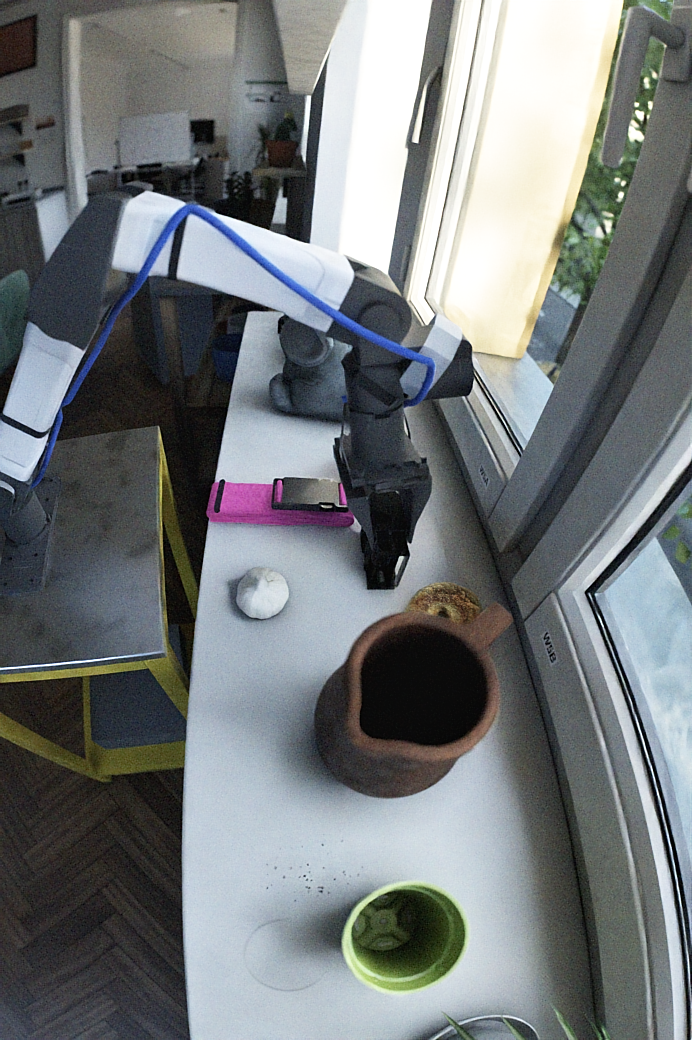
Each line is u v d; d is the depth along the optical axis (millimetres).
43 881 702
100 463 616
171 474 1755
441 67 545
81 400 2064
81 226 230
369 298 317
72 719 1042
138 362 2354
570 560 363
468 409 597
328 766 308
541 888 281
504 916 264
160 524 584
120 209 229
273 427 696
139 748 904
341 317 315
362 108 638
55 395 350
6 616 426
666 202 205
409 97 619
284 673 427
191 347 2143
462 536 578
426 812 339
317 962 235
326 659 442
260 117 2698
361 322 326
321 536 554
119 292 327
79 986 516
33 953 544
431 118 653
